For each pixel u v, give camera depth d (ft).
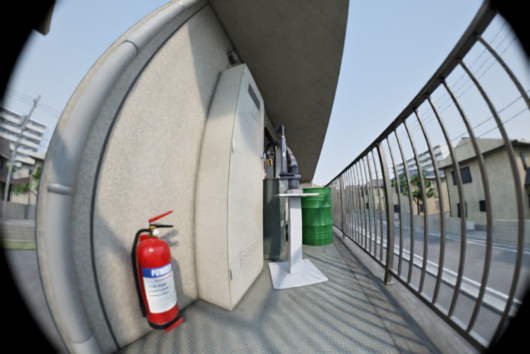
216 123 2.706
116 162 1.039
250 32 3.374
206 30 2.346
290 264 3.236
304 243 5.889
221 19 2.738
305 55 4.358
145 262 0.954
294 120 9.396
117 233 0.949
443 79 0.703
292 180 3.763
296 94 6.786
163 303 0.912
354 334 1.003
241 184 2.684
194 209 2.371
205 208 2.299
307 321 1.466
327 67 4.838
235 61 3.794
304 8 2.469
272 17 2.843
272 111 8.370
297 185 3.755
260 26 3.165
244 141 2.939
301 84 6.034
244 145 2.931
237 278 2.069
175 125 1.984
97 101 0.600
